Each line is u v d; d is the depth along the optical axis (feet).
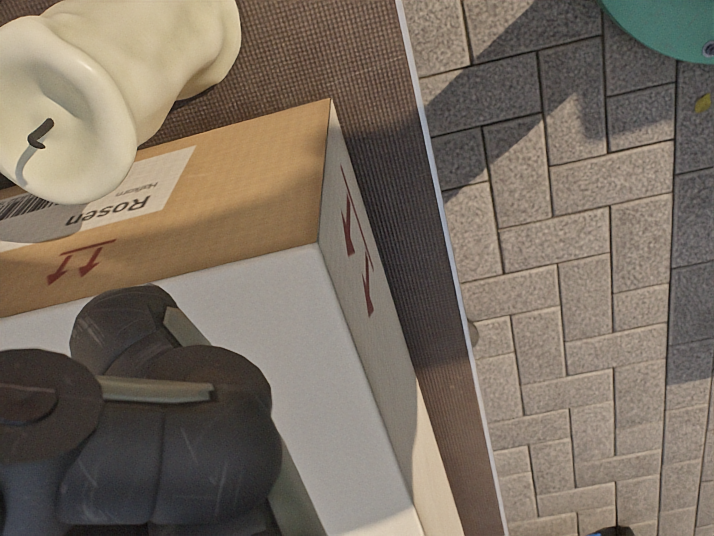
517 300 4.282
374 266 0.824
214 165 0.693
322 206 0.548
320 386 0.574
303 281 0.506
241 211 0.576
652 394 4.825
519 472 5.345
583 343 4.514
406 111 0.864
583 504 5.625
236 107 0.858
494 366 4.634
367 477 0.650
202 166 0.701
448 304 1.056
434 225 0.969
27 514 0.206
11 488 0.195
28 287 0.567
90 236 0.625
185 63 0.633
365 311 0.657
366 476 0.649
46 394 0.211
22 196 0.793
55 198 0.522
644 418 4.980
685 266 4.159
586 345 4.525
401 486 0.659
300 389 0.576
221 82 0.837
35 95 0.494
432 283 1.031
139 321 0.306
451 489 1.344
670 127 3.582
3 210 0.768
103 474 0.208
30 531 0.212
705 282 4.216
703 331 4.467
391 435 0.640
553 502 5.599
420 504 0.741
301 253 0.492
